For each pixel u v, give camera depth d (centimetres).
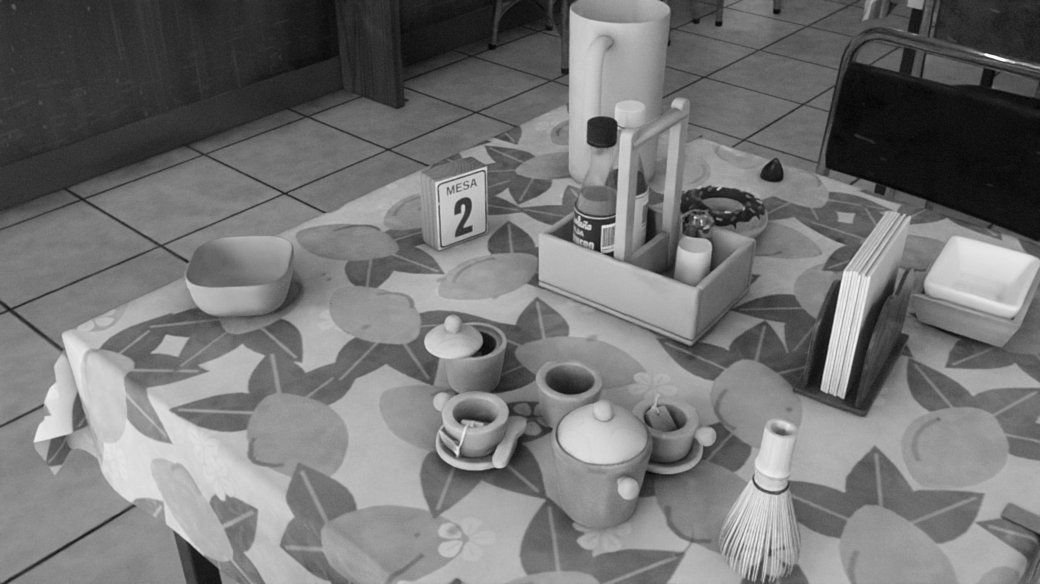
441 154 309.9
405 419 85.1
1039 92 286.6
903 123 147.4
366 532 74.1
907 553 72.6
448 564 71.5
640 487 73.9
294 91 339.2
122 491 98.6
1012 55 192.3
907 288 89.7
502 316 98.4
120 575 167.7
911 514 75.9
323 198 284.4
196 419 85.0
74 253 257.8
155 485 93.6
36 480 186.9
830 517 75.6
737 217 108.4
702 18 427.7
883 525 74.9
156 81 299.0
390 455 81.3
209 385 89.0
